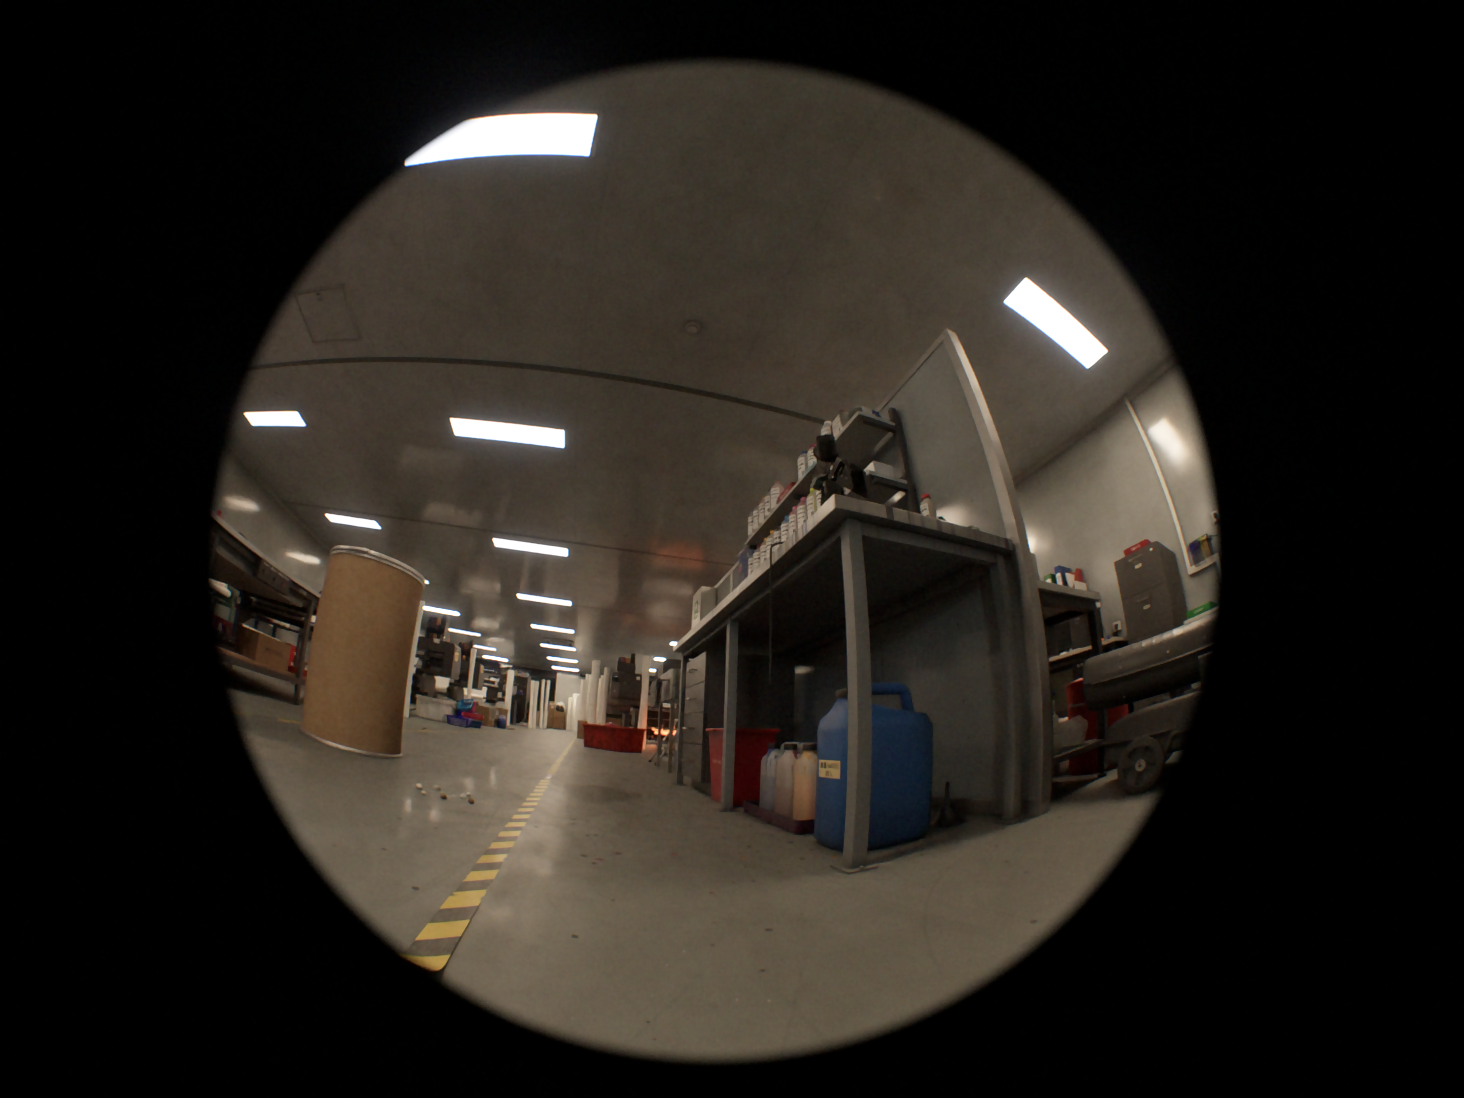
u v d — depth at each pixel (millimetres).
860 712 914
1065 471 3478
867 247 2091
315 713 1267
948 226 1809
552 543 6386
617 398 3542
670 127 1430
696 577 7484
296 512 5371
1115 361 2312
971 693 1325
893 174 1574
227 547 1352
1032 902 391
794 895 649
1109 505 2918
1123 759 788
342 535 6291
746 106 1298
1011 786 963
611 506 5307
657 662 15945
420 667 6418
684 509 5331
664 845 1021
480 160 1433
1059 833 669
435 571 7856
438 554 6982
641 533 5984
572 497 5116
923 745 1051
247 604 2702
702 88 1196
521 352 2982
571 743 6655
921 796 996
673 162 1647
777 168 1663
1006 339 2520
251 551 1549
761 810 1441
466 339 2777
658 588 8095
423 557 7156
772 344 2950
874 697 1887
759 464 4403
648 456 4336
